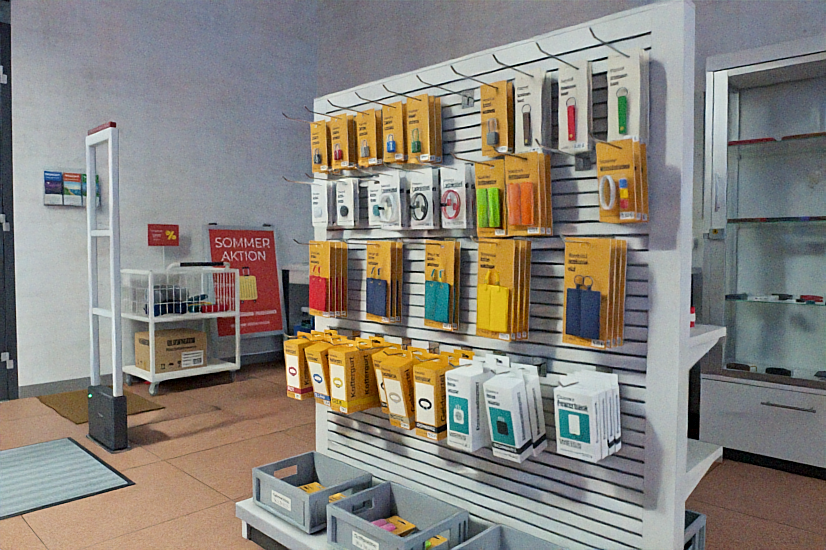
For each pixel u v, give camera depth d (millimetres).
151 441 2895
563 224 1414
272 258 4905
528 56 1467
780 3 2787
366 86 1881
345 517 1554
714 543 1889
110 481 2369
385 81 1820
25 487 2296
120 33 4063
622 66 1247
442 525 1500
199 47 4478
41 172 3747
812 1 2697
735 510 2128
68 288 3882
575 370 1403
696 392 3112
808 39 2359
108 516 2074
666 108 1238
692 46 1245
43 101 3741
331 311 1919
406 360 1596
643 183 1255
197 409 3481
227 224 4692
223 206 4663
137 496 2247
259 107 4865
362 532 1521
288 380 1936
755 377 2534
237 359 4159
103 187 4019
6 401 3620
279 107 5002
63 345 3869
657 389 1269
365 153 1793
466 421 1422
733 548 1855
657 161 1255
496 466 1570
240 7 4711
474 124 1589
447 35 4218
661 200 1252
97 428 2849
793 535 1934
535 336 1477
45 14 3730
